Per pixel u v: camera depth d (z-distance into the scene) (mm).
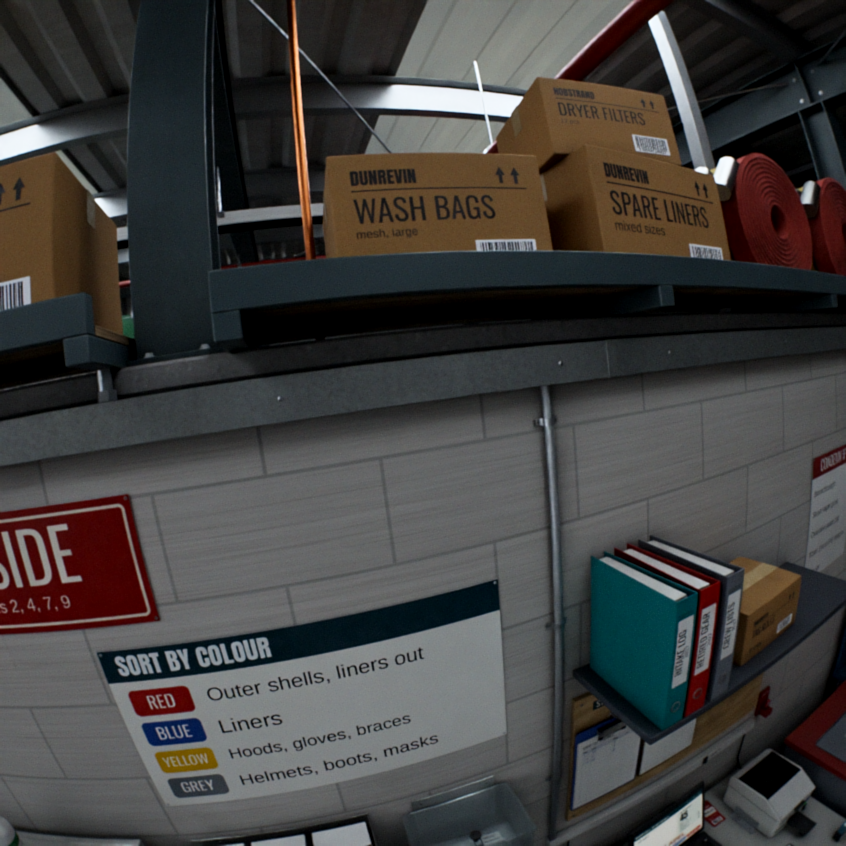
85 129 1616
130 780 720
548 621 938
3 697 642
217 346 754
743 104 1709
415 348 807
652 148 886
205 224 730
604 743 995
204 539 745
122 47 1295
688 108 1227
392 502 828
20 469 649
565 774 1006
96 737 700
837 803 853
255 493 764
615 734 1002
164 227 711
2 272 551
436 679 875
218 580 755
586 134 862
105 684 705
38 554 661
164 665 732
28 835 612
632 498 974
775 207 1108
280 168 2754
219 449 743
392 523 830
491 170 770
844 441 1261
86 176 2224
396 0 1409
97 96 1543
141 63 661
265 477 766
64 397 655
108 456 693
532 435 892
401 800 884
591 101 857
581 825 1034
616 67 1857
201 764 758
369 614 828
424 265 659
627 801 1077
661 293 780
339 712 826
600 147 821
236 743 775
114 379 677
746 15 1195
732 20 1154
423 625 858
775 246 1100
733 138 1849
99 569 694
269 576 778
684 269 794
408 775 882
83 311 539
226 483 750
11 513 644
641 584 770
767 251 1091
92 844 652
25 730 655
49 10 930
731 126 1833
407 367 763
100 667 701
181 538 734
